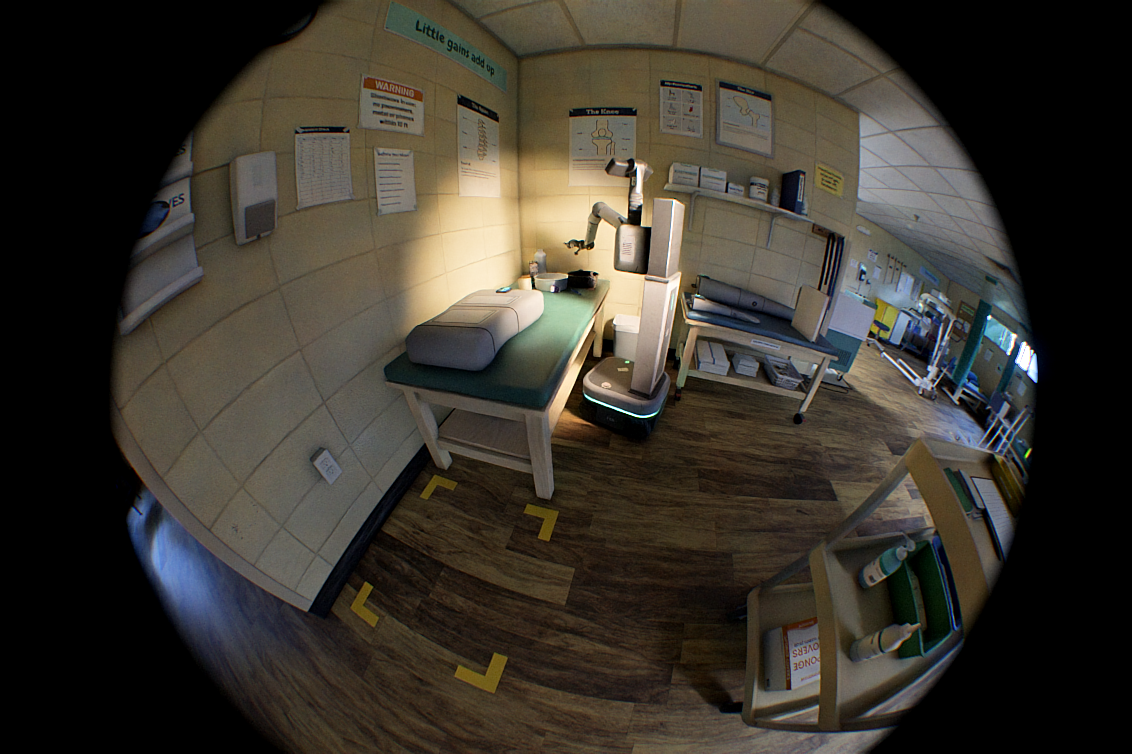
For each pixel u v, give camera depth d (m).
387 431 0.996
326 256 0.567
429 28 0.330
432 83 0.584
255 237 0.296
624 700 0.484
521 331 1.086
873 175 1.126
